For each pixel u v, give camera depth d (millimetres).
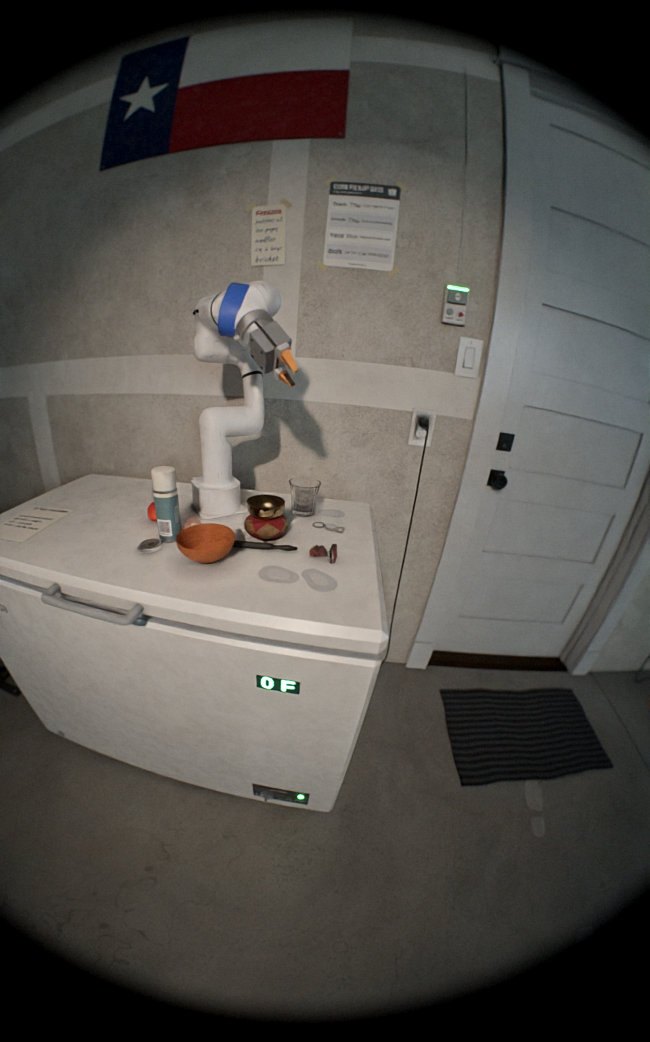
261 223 830
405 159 693
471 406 977
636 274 758
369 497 1153
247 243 862
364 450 1087
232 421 786
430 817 823
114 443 1202
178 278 927
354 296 895
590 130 545
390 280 861
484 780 917
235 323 536
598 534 1179
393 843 753
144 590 541
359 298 895
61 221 854
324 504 984
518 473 1127
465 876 636
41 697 802
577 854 614
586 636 1302
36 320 1025
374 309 903
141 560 627
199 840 730
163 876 613
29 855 546
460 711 1203
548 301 871
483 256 786
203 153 739
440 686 1334
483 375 926
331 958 453
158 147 727
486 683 1342
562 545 1226
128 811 767
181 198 811
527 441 1086
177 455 1187
